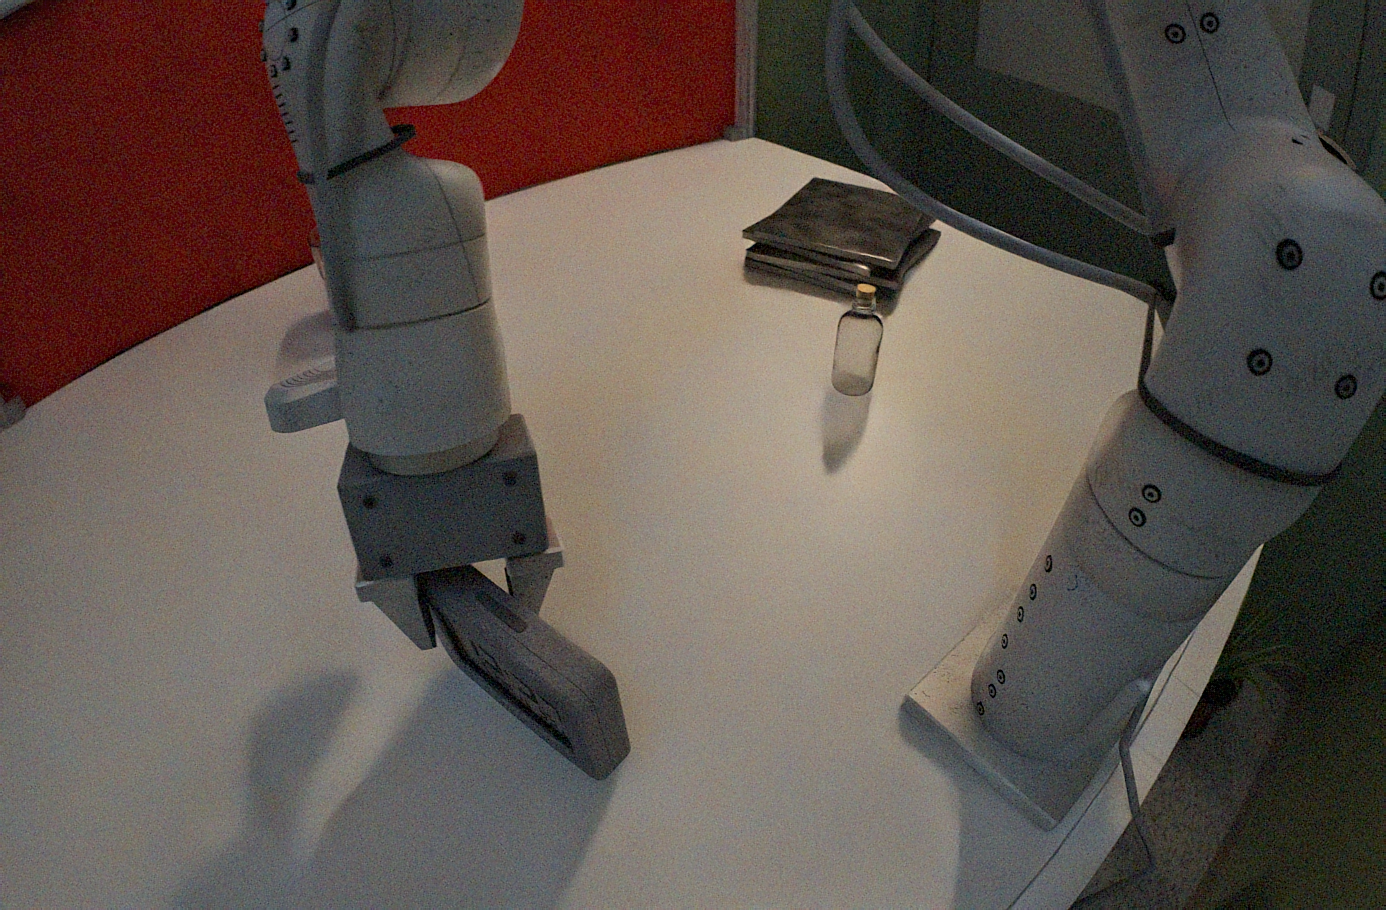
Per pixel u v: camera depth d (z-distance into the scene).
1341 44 0.525
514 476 0.280
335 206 0.212
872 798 0.320
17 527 0.455
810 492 0.501
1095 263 1.175
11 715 0.299
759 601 0.427
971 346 0.652
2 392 0.591
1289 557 0.974
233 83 0.652
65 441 0.565
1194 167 0.170
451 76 0.223
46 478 0.515
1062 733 0.288
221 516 0.483
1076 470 0.509
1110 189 1.073
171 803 0.288
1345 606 0.853
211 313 0.771
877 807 0.315
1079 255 1.201
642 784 0.332
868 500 0.493
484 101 0.903
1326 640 0.904
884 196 0.855
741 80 1.147
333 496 0.503
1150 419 0.188
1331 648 0.893
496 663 0.330
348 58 0.177
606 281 0.762
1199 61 0.155
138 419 0.592
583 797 0.326
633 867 0.295
